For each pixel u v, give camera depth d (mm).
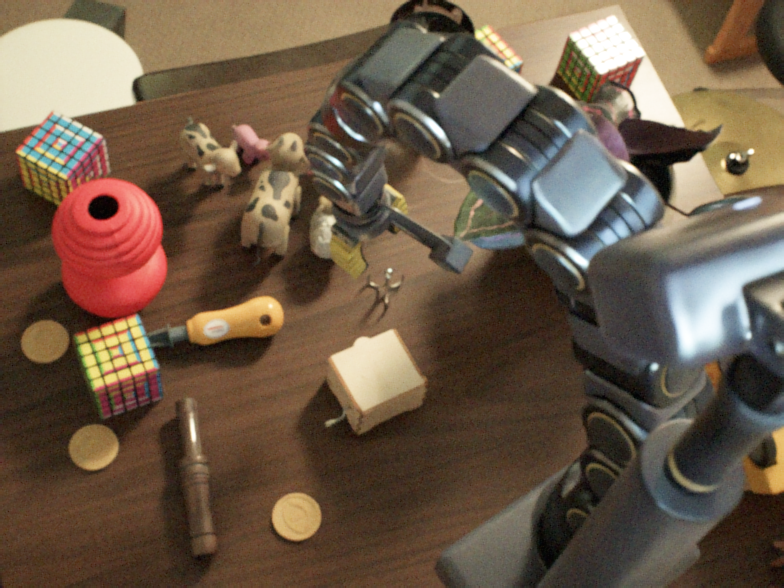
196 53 2500
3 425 1167
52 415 1177
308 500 1159
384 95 706
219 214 1302
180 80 1589
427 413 1218
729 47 2593
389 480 1181
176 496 1151
